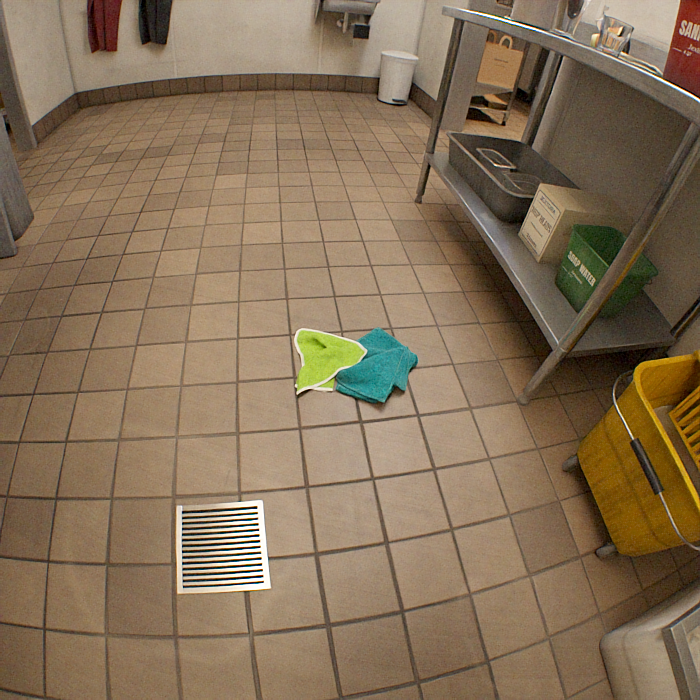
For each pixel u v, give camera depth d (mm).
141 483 813
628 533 692
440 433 1002
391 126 2498
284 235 1487
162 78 2602
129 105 2562
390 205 1729
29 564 629
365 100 2900
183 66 2573
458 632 682
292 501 843
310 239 1485
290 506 835
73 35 2074
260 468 884
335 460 921
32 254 1287
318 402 1022
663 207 563
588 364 1226
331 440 955
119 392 959
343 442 955
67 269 1248
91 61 2295
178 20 2266
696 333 970
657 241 1087
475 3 1879
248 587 702
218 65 2643
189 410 958
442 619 699
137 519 757
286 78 2852
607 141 1220
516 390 1119
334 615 690
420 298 1332
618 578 760
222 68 2671
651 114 991
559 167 1522
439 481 913
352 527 819
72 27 2021
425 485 903
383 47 2770
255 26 2457
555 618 701
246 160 1913
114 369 1005
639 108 1033
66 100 2321
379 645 656
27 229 1394
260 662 608
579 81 1277
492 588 750
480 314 1316
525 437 1015
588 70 1211
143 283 1238
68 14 1927
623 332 964
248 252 1397
